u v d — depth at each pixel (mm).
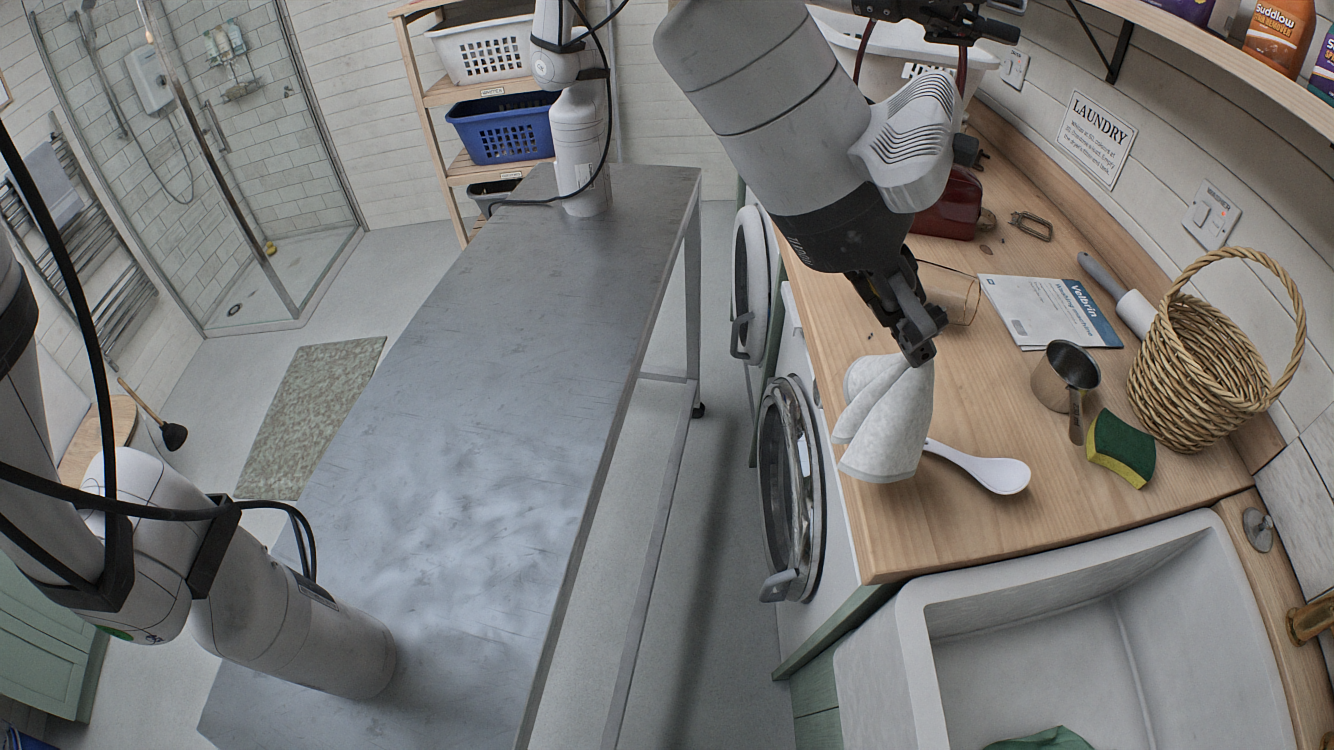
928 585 411
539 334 690
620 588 1277
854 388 427
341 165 2189
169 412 1659
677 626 1207
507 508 516
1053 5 715
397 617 428
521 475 543
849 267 252
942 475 465
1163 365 436
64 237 1053
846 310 625
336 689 327
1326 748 164
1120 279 687
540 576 466
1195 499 412
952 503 444
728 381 1746
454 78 1669
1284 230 356
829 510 742
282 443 1560
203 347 1945
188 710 878
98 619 130
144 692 865
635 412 1665
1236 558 369
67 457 944
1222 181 449
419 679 389
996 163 954
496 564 473
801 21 176
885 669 408
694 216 1069
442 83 1763
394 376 643
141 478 178
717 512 1424
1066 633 548
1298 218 330
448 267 2237
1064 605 559
